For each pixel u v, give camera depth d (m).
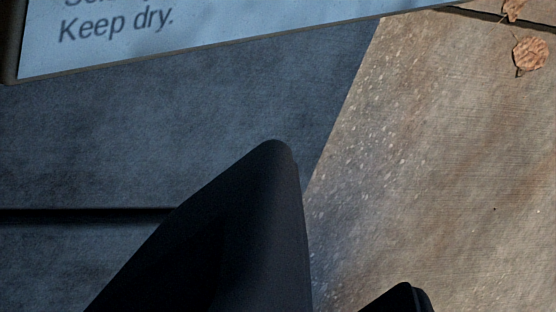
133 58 0.233
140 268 0.111
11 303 0.319
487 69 2.007
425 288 2.206
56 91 0.296
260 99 0.345
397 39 1.814
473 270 2.291
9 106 0.289
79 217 0.328
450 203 2.126
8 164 0.297
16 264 0.314
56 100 0.297
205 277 0.101
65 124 0.303
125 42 0.229
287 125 0.358
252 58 0.335
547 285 2.529
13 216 0.314
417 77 1.891
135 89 0.313
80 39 0.221
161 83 0.318
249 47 0.333
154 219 0.345
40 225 0.317
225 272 0.095
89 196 0.320
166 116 0.324
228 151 0.347
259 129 0.351
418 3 0.280
